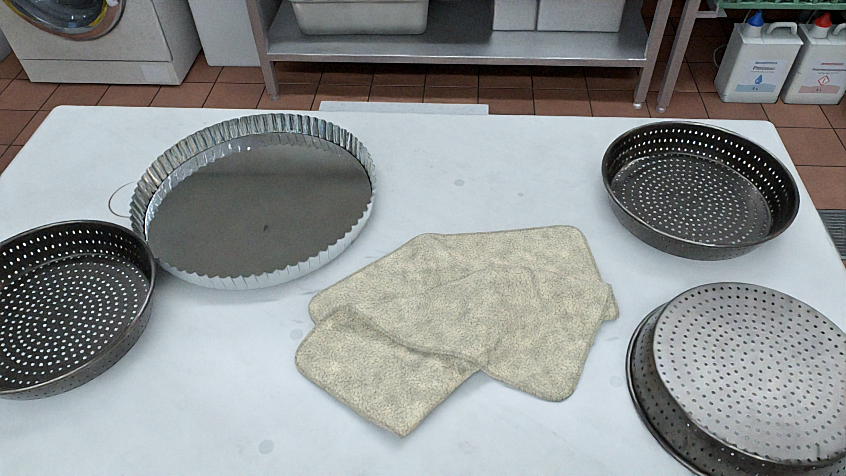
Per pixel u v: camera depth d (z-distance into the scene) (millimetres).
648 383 543
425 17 2229
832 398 514
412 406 543
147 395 575
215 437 546
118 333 621
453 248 683
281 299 647
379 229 712
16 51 2352
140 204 730
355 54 2193
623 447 532
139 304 645
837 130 2170
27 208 747
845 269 662
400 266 667
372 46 2227
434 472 521
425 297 617
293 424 553
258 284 651
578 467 521
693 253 655
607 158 727
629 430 542
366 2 2173
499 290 585
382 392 561
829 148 2106
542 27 2259
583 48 2188
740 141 749
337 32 2272
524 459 527
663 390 526
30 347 613
